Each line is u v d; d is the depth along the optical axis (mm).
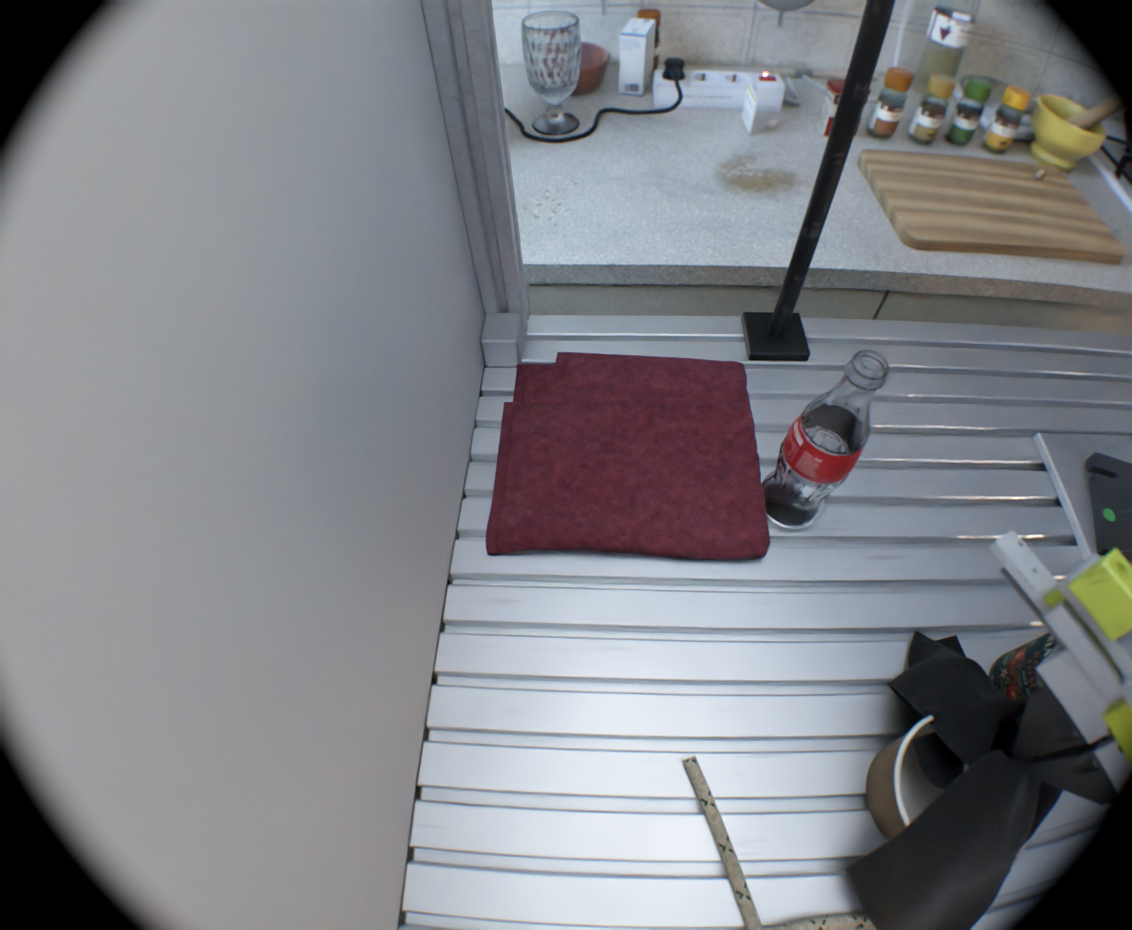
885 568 432
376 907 281
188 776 148
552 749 370
